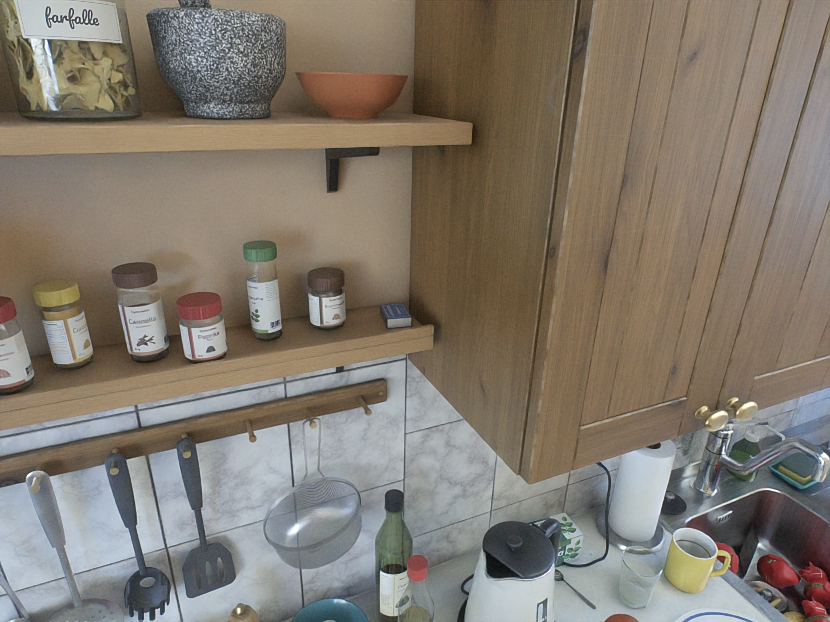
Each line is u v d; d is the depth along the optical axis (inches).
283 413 32.10
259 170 27.30
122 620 31.68
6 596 29.80
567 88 18.34
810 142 23.43
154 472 30.70
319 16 25.82
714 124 20.78
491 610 34.66
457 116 24.96
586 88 17.68
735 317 25.97
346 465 36.34
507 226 22.61
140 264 24.96
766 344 28.18
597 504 50.67
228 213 27.46
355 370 33.80
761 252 25.03
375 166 29.75
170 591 34.23
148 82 23.97
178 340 28.00
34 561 29.71
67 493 29.05
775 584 49.96
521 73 20.29
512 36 20.45
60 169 23.81
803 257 26.62
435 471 40.11
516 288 22.68
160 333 25.46
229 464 32.55
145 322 24.74
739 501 52.80
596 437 24.95
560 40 18.17
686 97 19.70
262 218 28.26
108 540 31.10
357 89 21.94
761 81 20.97
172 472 31.17
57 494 28.85
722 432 50.29
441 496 41.39
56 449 27.45
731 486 54.03
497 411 25.62
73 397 22.72
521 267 22.13
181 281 27.74
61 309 24.37
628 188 20.18
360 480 37.35
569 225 19.55
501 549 34.89
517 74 20.52
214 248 27.81
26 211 23.87
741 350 27.26
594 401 24.04
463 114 24.46
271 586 37.57
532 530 36.46
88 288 26.06
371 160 29.53
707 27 18.91
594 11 16.79
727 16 19.10
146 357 25.72
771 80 21.11
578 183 19.01
